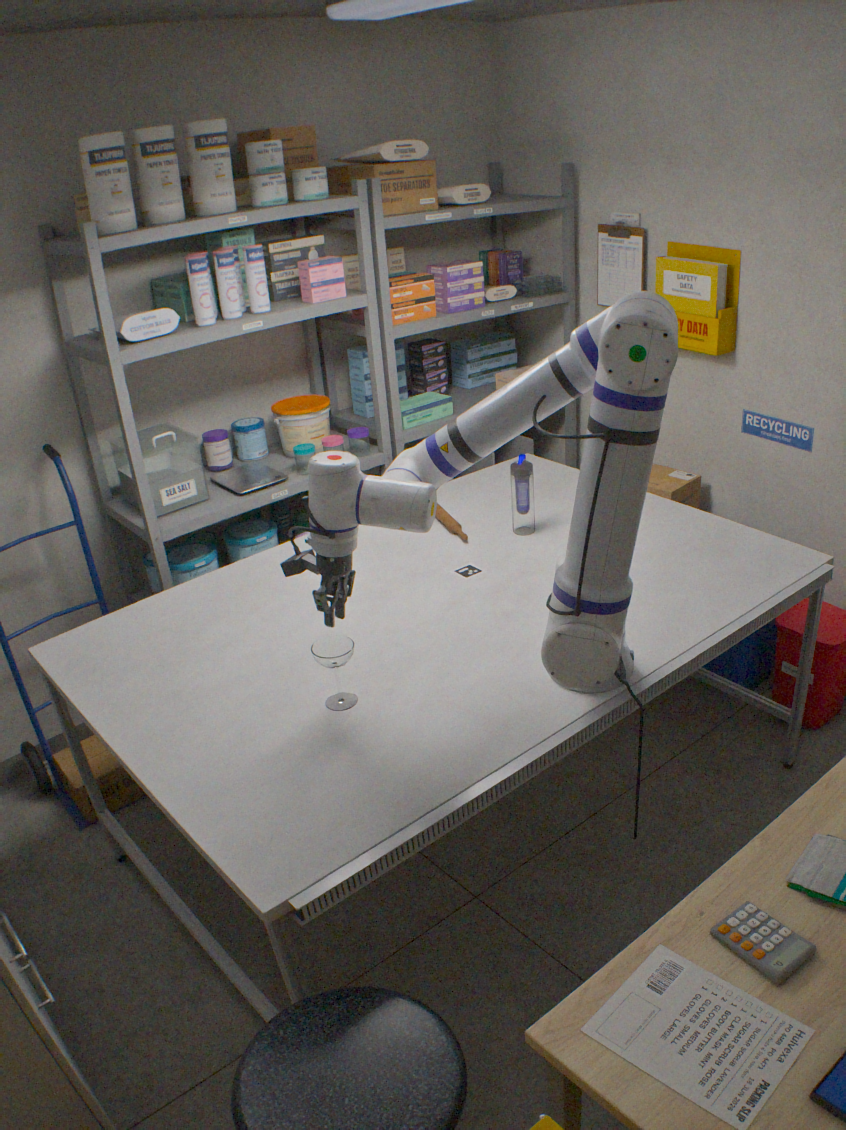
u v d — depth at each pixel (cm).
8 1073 151.1
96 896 259.0
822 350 281.8
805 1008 125.0
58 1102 162.5
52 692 233.1
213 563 288.1
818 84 237.9
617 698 201.9
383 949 243.3
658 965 132.6
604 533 165.1
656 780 300.3
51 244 230.1
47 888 261.4
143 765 184.7
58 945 242.6
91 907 255.3
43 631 292.0
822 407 291.6
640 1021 124.4
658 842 276.0
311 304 267.3
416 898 258.9
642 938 137.1
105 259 254.5
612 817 285.9
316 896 154.3
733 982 129.5
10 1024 147.9
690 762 307.6
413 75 297.6
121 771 286.3
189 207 250.4
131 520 270.1
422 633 226.7
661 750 313.5
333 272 268.8
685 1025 123.5
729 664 335.1
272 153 238.8
